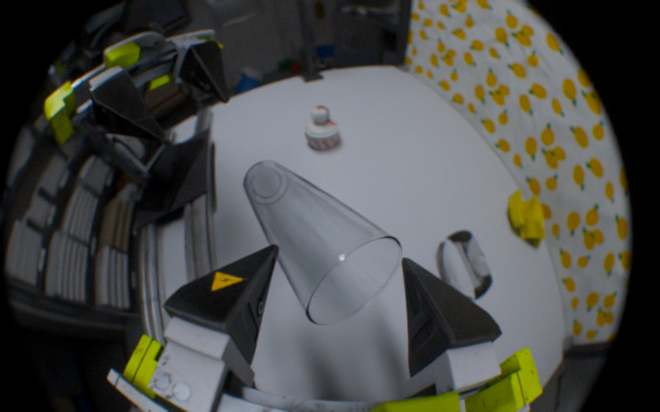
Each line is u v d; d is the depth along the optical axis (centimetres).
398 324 24.6
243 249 30.7
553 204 20.1
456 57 27.8
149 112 6.6
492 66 19.7
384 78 47.3
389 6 72.6
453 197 30.6
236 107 46.9
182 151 34.4
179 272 30.4
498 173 31.7
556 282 20.5
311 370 23.5
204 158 33.4
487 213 28.7
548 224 22.7
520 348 18.5
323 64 150.2
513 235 26.4
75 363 60.5
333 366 23.5
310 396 22.0
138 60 5.3
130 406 69.7
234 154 38.9
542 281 21.8
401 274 27.1
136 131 6.7
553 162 16.8
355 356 23.7
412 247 28.3
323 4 115.5
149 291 25.3
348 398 21.4
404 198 31.3
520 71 13.3
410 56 43.3
